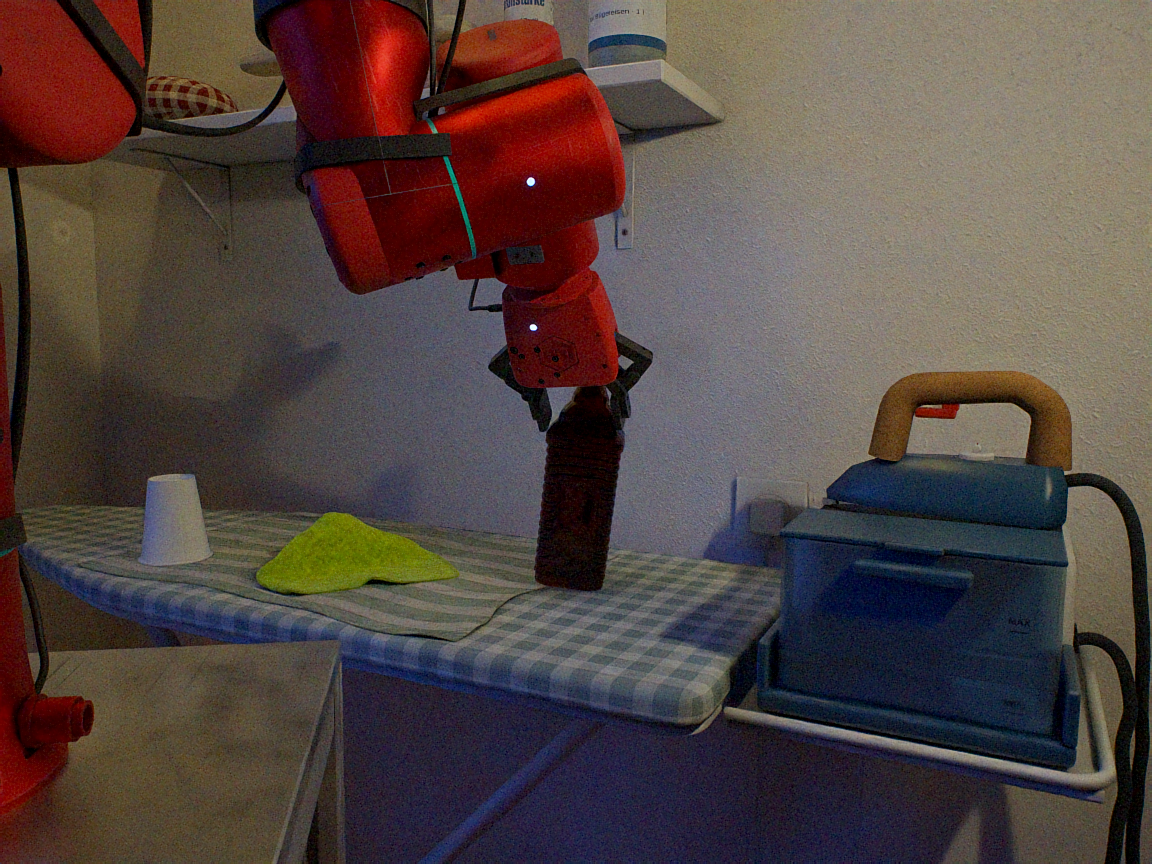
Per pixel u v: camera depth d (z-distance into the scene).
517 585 0.945
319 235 1.325
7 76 0.369
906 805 1.040
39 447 1.469
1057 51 0.903
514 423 1.214
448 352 1.249
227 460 1.450
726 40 1.043
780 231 1.038
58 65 0.394
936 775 1.022
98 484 1.568
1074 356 0.923
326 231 0.593
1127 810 0.764
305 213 1.333
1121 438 0.912
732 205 1.059
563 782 1.237
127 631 1.596
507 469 1.226
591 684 0.701
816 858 1.092
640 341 1.125
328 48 0.593
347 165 0.597
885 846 1.055
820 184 1.014
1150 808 0.933
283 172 1.343
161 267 1.471
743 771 1.122
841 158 1.001
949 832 1.022
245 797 0.458
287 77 0.619
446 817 1.330
